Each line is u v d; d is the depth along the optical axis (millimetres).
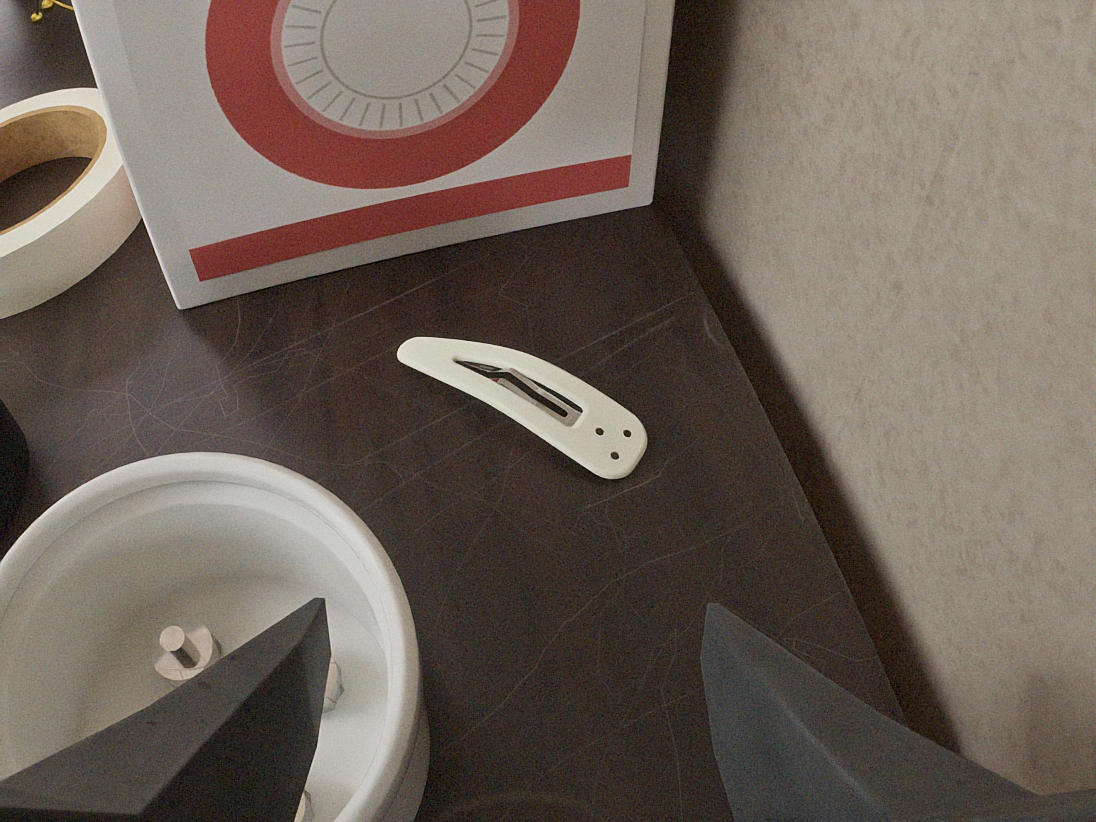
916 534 202
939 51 154
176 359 235
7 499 197
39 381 229
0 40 374
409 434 221
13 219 276
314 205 235
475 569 198
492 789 167
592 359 238
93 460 213
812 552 202
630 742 174
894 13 165
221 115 202
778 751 93
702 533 205
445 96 222
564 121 242
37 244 234
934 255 174
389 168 234
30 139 287
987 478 170
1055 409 144
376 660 177
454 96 223
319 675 115
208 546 176
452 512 207
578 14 215
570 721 176
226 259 238
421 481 212
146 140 199
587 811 164
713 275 305
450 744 172
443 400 228
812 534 206
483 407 227
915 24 159
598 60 229
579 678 182
